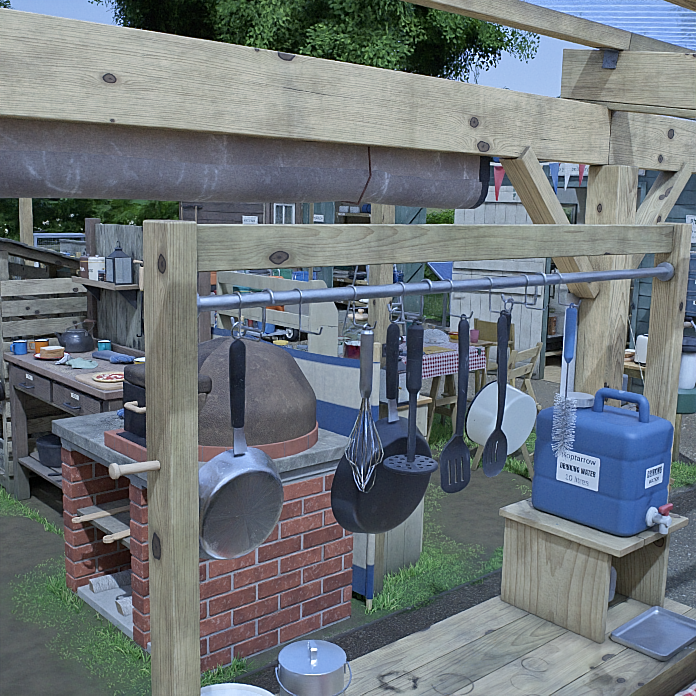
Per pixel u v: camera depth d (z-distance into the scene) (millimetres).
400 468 1444
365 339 1362
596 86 2219
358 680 1732
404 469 1440
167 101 1383
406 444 1593
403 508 1649
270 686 3215
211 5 22258
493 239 1592
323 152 1677
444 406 7032
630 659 1834
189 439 1184
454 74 25500
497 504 5241
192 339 1164
